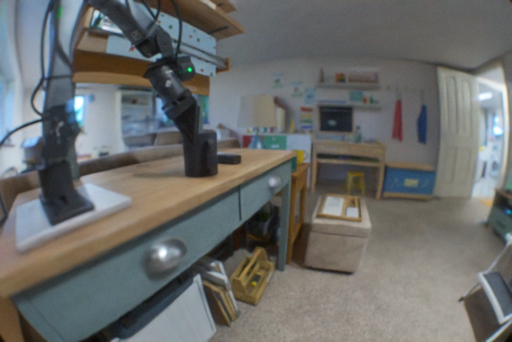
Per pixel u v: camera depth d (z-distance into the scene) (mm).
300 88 2742
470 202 1412
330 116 2623
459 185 1618
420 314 459
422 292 590
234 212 461
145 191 306
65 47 129
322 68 2517
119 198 232
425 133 1858
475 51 728
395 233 1269
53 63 121
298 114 2848
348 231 872
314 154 2328
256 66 2981
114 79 434
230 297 614
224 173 446
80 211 158
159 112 4411
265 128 2787
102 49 361
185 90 349
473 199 1464
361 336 487
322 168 2840
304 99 2753
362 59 2199
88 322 113
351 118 2484
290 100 2857
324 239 940
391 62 1993
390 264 921
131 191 302
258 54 2583
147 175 428
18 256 58
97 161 489
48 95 129
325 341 514
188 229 315
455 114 1508
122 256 191
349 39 1776
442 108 1602
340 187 2663
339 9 1197
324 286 870
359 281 851
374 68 2150
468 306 291
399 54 1781
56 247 103
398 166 1913
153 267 222
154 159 702
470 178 1493
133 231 194
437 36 969
